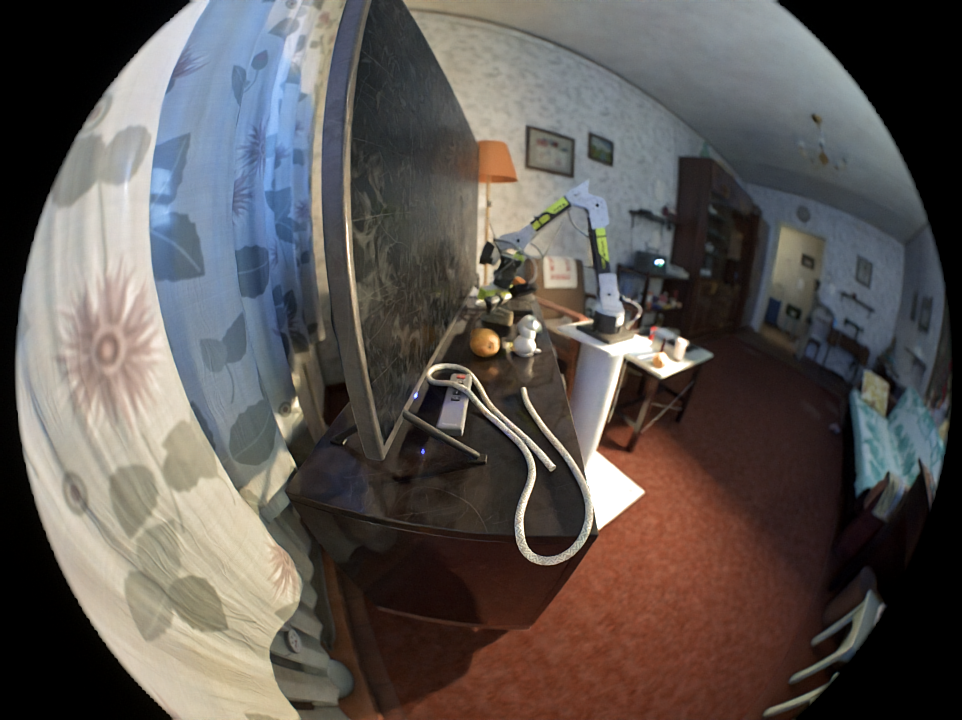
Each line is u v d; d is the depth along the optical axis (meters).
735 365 2.360
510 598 0.415
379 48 0.142
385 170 0.238
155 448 0.092
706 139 2.164
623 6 0.552
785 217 2.496
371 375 0.272
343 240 0.198
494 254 0.783
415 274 0.382
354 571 0.432
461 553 0.330
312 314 0.819
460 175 0.610
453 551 0.329
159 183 0.099
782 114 0.759
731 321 3.371
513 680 0.490
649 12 0.518
